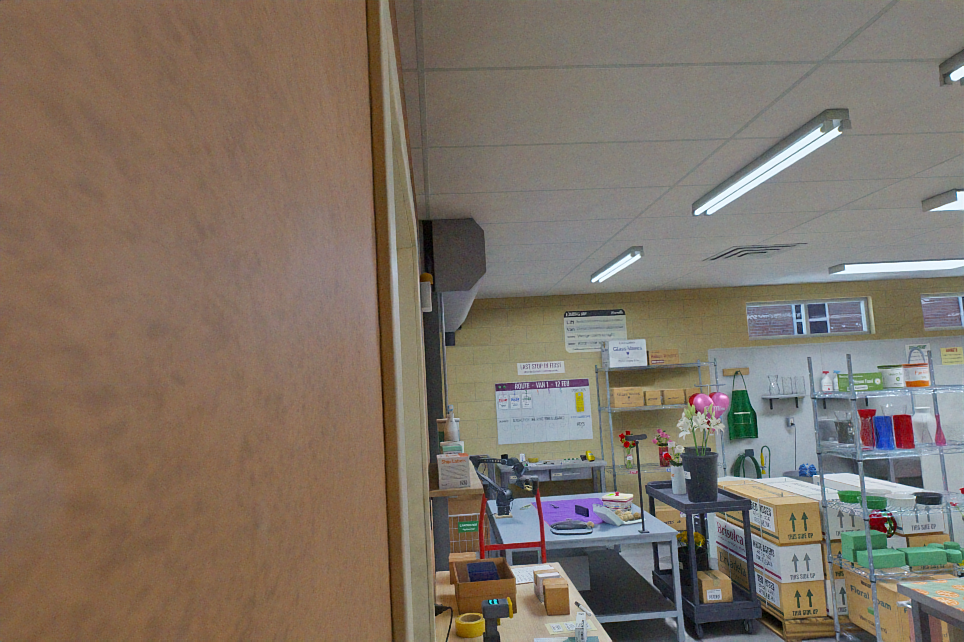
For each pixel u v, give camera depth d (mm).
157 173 128
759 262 5611
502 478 6759
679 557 4722
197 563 139
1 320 80
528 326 7010
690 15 1639
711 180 3086
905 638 3633
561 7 1571
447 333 6265
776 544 4220
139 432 115
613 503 4789
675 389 6633
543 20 1624
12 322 82
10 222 82
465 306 4390
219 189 166
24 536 82
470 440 6849
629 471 6466
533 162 2687
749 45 1809
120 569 106
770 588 4292
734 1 1587
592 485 6890
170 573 125
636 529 4324
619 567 5130
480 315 6986
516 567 3016
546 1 1543
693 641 4197
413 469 1838
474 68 1853
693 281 6585
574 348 7019
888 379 3934
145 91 124
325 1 373
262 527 190
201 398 146
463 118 2199
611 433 6492
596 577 4909
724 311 7175
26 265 85
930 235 4801
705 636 4265
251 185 196
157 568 119
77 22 101
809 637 4105
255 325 193
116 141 112
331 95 379
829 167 2984
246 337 183
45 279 89
